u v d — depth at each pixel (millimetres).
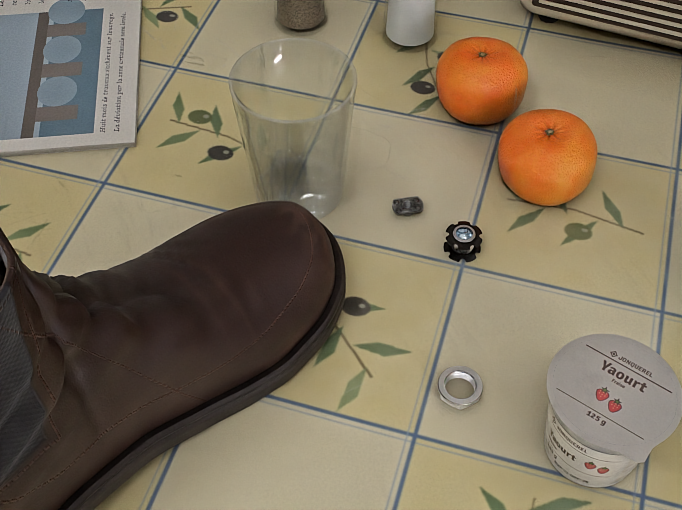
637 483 479
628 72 678
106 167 620
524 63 626
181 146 632
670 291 554
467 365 523
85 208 597
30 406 374
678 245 577
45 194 605
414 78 674
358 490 477
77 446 420
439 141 634
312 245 515
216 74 678
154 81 673
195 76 677
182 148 631
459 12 722
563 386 446
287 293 497
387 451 490
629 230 584
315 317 513
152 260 489
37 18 712
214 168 619
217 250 502
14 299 338
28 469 392
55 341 388
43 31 702
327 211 595
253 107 656
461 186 608
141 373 437
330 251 525
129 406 441
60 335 389
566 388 446
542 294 553
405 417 503
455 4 729
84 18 712
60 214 594
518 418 502
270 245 506
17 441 373
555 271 564
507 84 613
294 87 668
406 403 508
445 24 713
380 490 477
